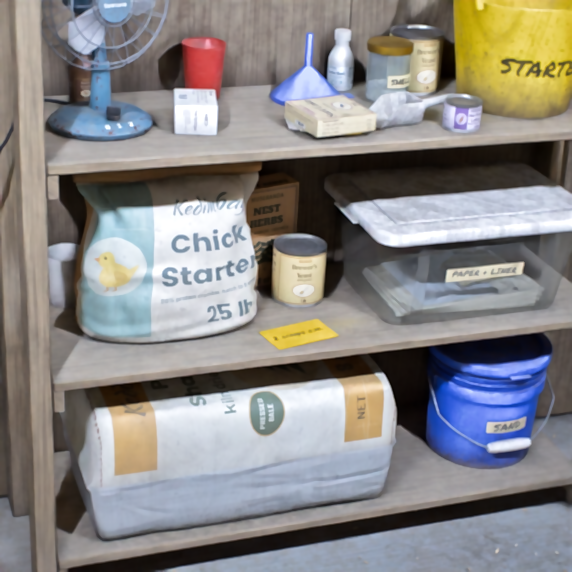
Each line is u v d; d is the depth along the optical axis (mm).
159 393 2319
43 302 2060
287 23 2390
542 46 2236
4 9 2143
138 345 2262
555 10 2203
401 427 2753
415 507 2503
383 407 2400
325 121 2111
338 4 2408
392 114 2192
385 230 2262
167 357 2227
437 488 2547
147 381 2353
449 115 2210
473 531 2593
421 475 2587
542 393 2972
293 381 2379
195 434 2282
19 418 2471
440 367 2585
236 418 2300
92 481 2269
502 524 2619
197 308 2254
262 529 2400
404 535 2569
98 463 2245
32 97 1917
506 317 2437
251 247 2293
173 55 2343
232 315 2294
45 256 2029
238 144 2099
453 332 2368
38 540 2244
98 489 2266
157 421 2256
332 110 2157
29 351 2088
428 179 2498
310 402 2347
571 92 2341
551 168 2641
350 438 2399
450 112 2207
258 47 2391
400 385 2826
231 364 2227
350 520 2462
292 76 2330
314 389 2361
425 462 2632
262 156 2083
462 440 2601
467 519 2629
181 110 2113
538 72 2260
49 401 2138
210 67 2274
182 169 2222
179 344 2273
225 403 2301
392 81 2310
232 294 2283
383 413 2406
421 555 2512
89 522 2388
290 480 2393
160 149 2058
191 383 2357
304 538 2544
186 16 2321
